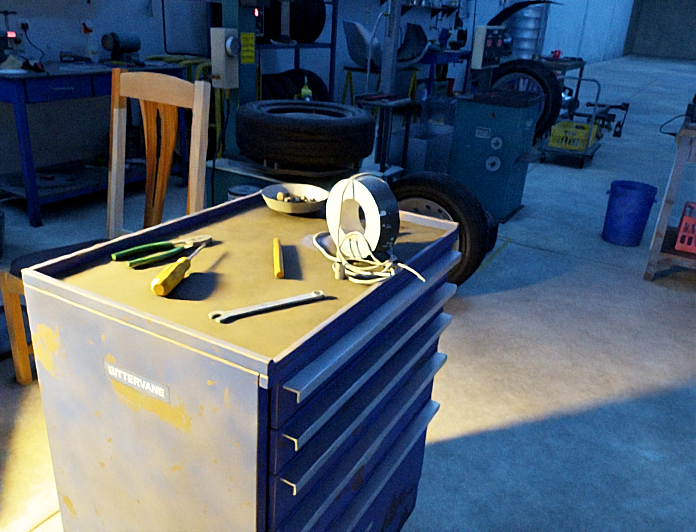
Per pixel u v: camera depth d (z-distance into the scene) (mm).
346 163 2644
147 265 1024
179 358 814
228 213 1304
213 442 834
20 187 3745
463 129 4259
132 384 882
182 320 857
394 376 1091
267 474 858
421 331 1246
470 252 2868
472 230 2833
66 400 984
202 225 1224
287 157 2534
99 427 961
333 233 1140
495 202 4309
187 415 843
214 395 802
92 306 871
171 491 919
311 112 2947
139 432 912
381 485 1171
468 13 10445
